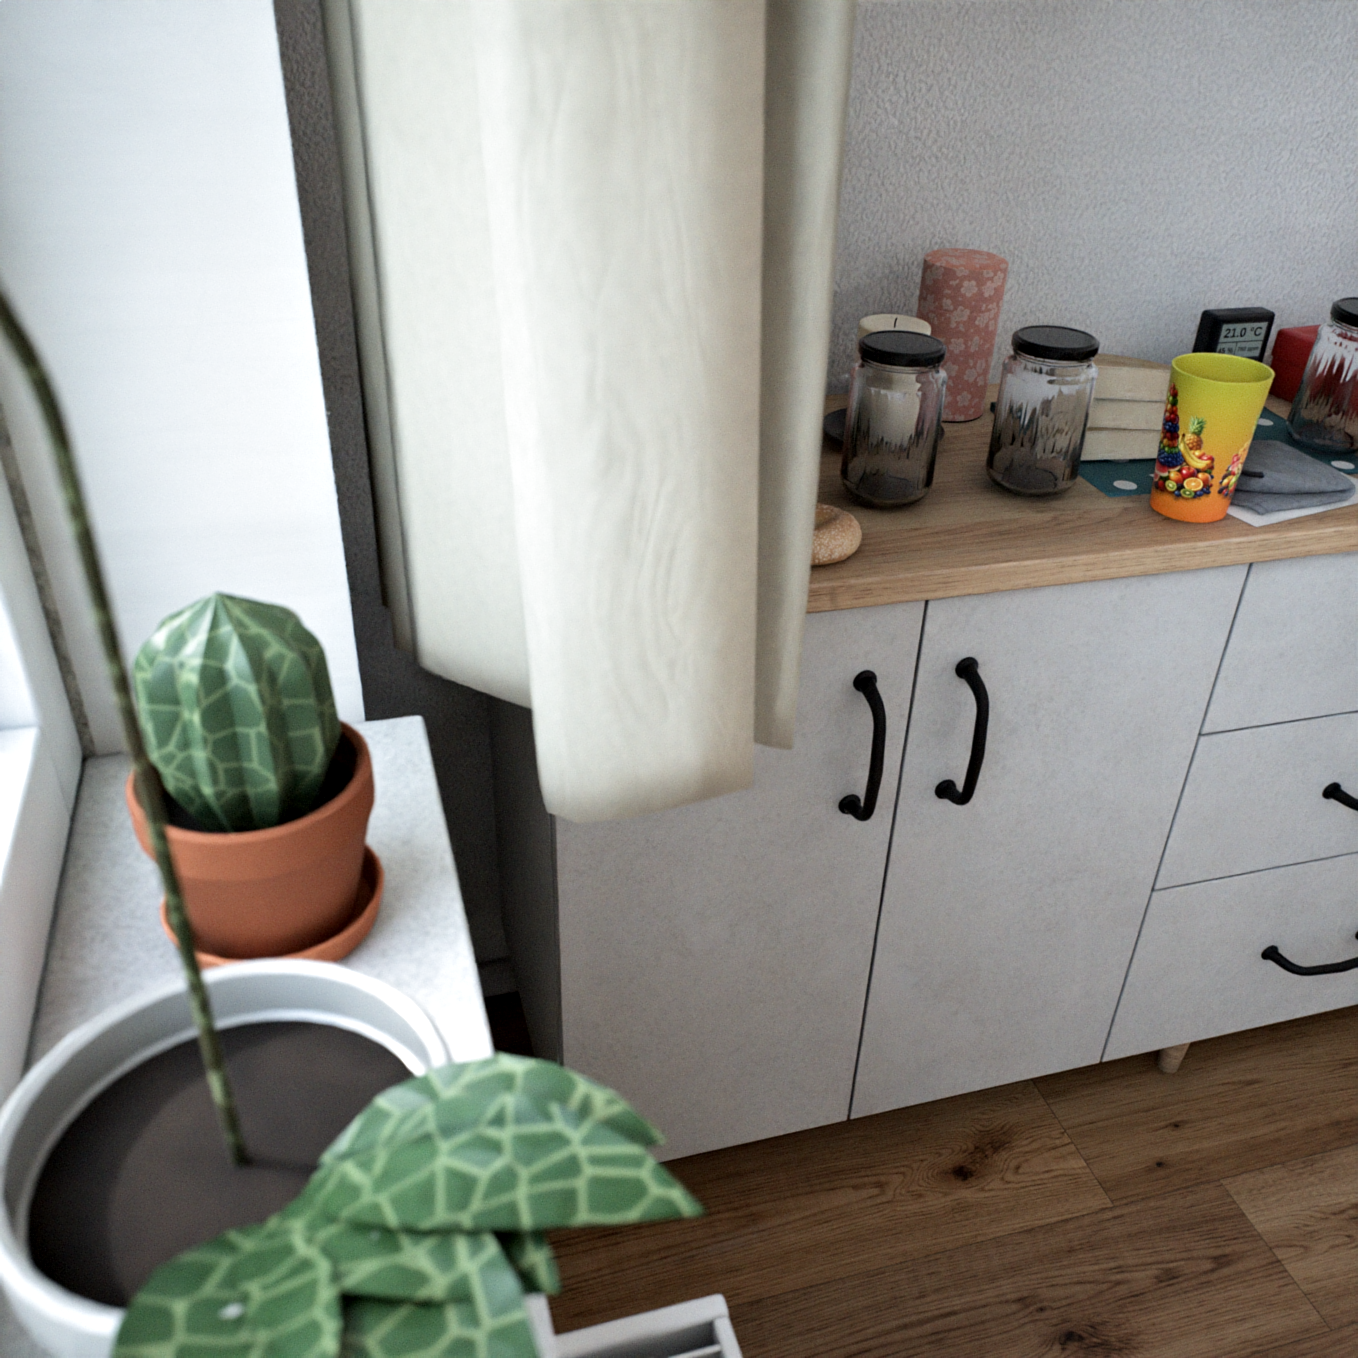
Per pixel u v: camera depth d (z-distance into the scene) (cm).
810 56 46.2
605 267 44.0
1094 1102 155.3
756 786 106.7
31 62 47.0
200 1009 28.1
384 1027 34.7
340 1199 29.3
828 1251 136.9
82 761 62.6
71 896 53.6
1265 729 121.3
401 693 140.2
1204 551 105.5
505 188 42.5
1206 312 134.8
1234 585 110.2
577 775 55.6
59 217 49.9
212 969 34.4
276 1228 29.2
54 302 51.4
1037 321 138.2
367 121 52.8
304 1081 33.5
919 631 102.9
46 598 57.8
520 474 48.4
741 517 51.4
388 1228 27.8
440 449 59.2
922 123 123.1
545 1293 26.1
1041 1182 145.2
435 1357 24.9
